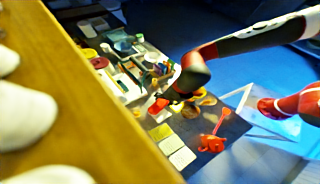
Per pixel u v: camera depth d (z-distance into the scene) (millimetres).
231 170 1172
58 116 104
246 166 1196
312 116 378
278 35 276
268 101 722
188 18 2665
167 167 89
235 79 1792
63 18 931
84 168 85
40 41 154
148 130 542
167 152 497
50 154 89
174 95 413
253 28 295
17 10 189
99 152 91
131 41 870
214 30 2463
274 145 1317
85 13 998
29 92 86
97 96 116
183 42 2201
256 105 742
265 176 1160
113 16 1038
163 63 644
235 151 1265
